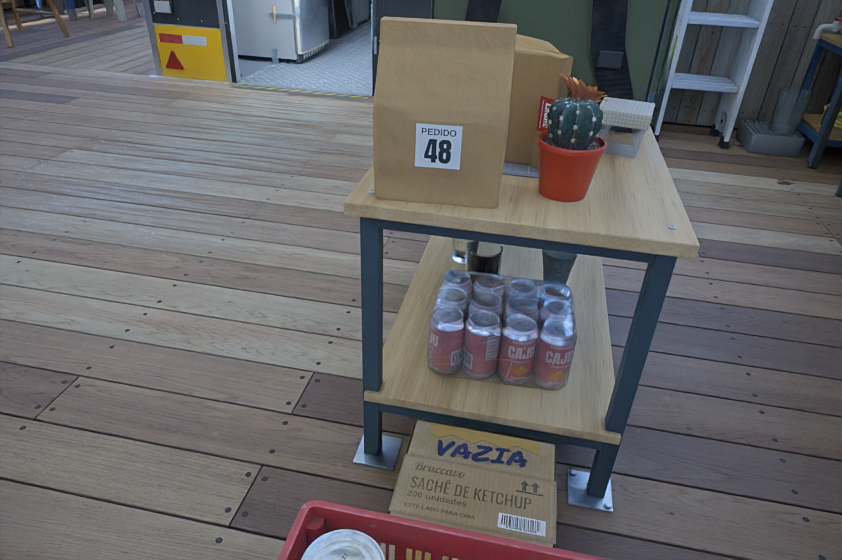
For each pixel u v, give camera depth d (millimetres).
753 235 2070
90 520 1021
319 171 2422
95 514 1031
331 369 1381
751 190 2427
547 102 929
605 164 1027
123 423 1213
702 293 1730
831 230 2130
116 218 1994
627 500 1099
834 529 1063
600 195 910
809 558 1012
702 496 1113
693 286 1762
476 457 959
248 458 1148
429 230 884
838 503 1112
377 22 3154
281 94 3403
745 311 1658
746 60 2696
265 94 3387
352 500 1076
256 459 1147
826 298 1733
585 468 1168
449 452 968
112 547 980
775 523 1069
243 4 3909
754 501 1108
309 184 2303
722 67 3005
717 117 3009
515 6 1109
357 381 1349
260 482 1102
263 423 1228
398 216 848
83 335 1453
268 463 1140
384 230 1994
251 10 3919
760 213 2234
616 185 947
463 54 784
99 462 1127
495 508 880
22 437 1171
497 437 999
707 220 2162
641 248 799
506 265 1482
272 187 2265
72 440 1170
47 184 2208
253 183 2290
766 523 1068
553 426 1018
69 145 2565
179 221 1993
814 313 1662
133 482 1091
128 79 3552
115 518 1026
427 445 979
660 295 862
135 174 2322
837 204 2337
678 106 3141
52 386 1297
